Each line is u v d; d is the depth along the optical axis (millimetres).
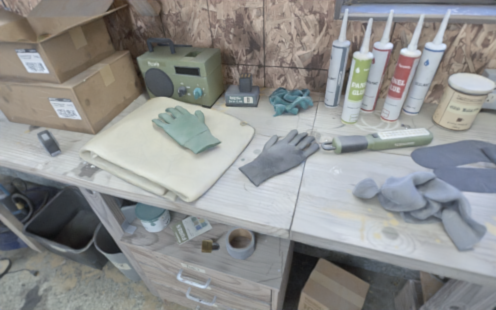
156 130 796
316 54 917
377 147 718
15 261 1630
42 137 793
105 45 936
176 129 742
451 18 722
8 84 866
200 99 955
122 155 716
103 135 784
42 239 1439
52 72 784
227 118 817
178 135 723
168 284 1108
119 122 863
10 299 1452
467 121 737
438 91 863
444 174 645
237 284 868
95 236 1337
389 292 1335
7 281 1534
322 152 744
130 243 946
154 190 660
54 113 889
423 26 765
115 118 971
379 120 836
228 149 736
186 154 700
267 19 896
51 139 807
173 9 977
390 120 816
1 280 1541
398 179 596
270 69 1008
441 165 668
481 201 581
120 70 962
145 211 943
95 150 735
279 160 708
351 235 546
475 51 762
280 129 840
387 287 1354
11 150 871
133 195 696
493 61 762
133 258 1135
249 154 762
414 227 547
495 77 747
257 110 934
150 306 1376
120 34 1121
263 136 820
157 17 1018
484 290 549
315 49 908
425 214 540
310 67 953
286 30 899
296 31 890
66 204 1743
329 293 1130
